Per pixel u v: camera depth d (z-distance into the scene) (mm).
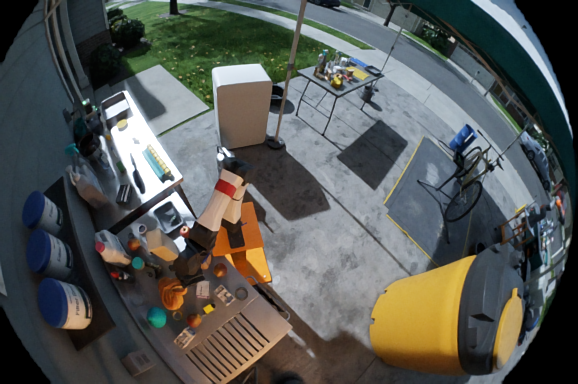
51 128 682
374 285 1697
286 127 2675
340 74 2251
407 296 1235
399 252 1912
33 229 254
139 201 964
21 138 343
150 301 716
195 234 564
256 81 1682
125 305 618
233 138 2204
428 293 1030
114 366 285
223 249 873
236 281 840
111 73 2915
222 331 709
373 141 2810
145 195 989
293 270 1710
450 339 647
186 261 508
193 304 752
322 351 1332
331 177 2323
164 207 964
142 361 374
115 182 996
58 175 639
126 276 680
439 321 783
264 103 1934
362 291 1658
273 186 2152
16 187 268
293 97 3101
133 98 2692
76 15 1875
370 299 1618
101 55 2478
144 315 674
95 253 673
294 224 1952
